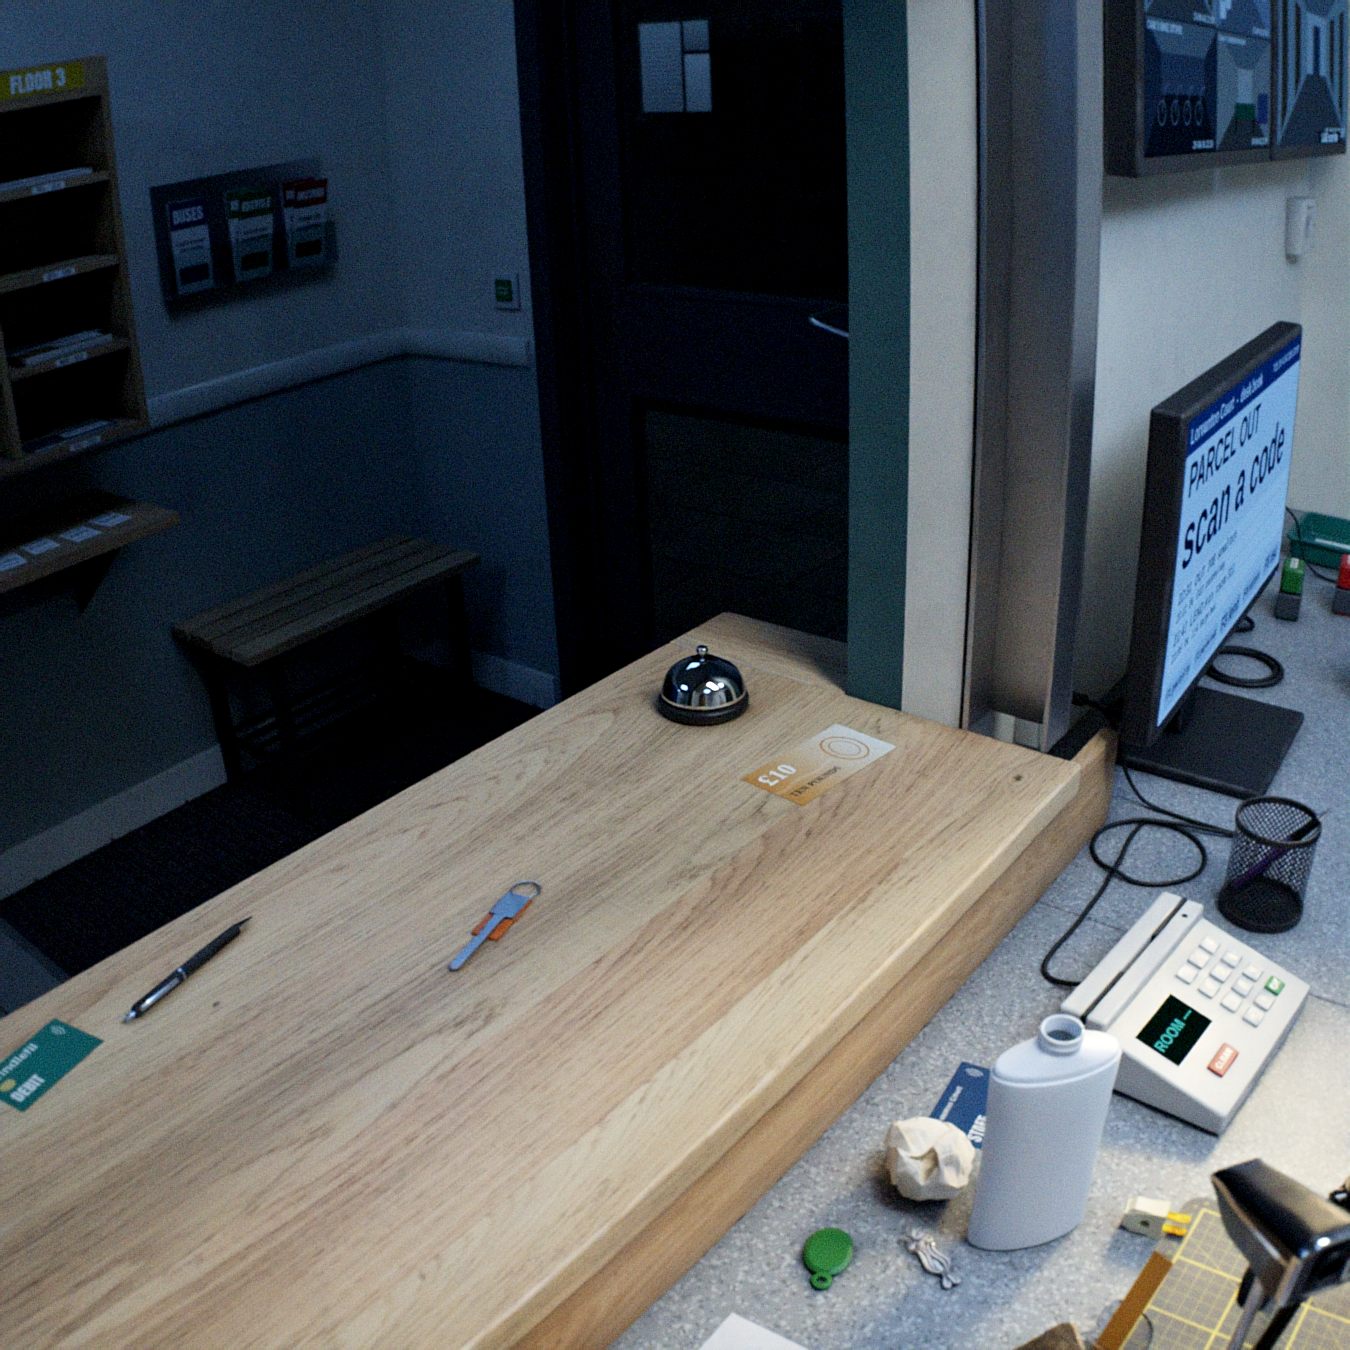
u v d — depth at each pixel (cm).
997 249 105.2
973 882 102.3
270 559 326.8
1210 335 161.2
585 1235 72.1
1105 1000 98.0
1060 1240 84.7
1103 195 123.5
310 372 319.1
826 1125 95.8
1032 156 102.6
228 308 297.0
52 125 240.7
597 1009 90.3
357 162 313.4
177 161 274.2
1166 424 108.1
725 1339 79.4
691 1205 82.5
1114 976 100.6
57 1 237.7
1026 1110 78.3
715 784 116.5
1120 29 105.2
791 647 140.8
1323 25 157.4
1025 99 100.8
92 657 292.5
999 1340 77.6
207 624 307.2
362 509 346.3
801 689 132.1
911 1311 80.5
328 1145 78.8
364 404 337.4
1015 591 119.9
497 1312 67.1
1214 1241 82.4
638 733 125.4
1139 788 137.1
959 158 102.2
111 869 295.6
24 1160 76.6
